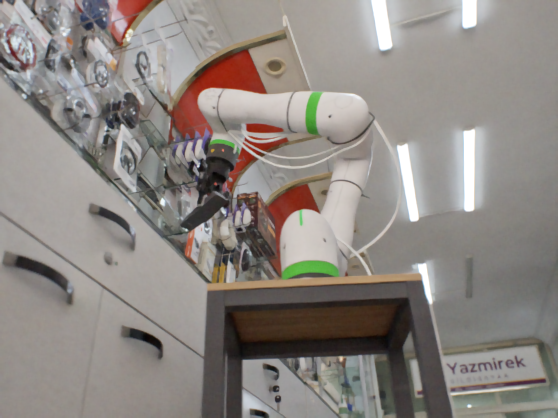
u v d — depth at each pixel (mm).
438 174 4410
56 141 855
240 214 2822
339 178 1502
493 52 3330
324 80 3496
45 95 1526
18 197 744
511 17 3112
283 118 1472
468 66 3423
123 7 2084
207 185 1607
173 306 1147
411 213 4875
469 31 3190
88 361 825
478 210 4898
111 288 927
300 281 1012
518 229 5210
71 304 807
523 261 5801
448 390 971
